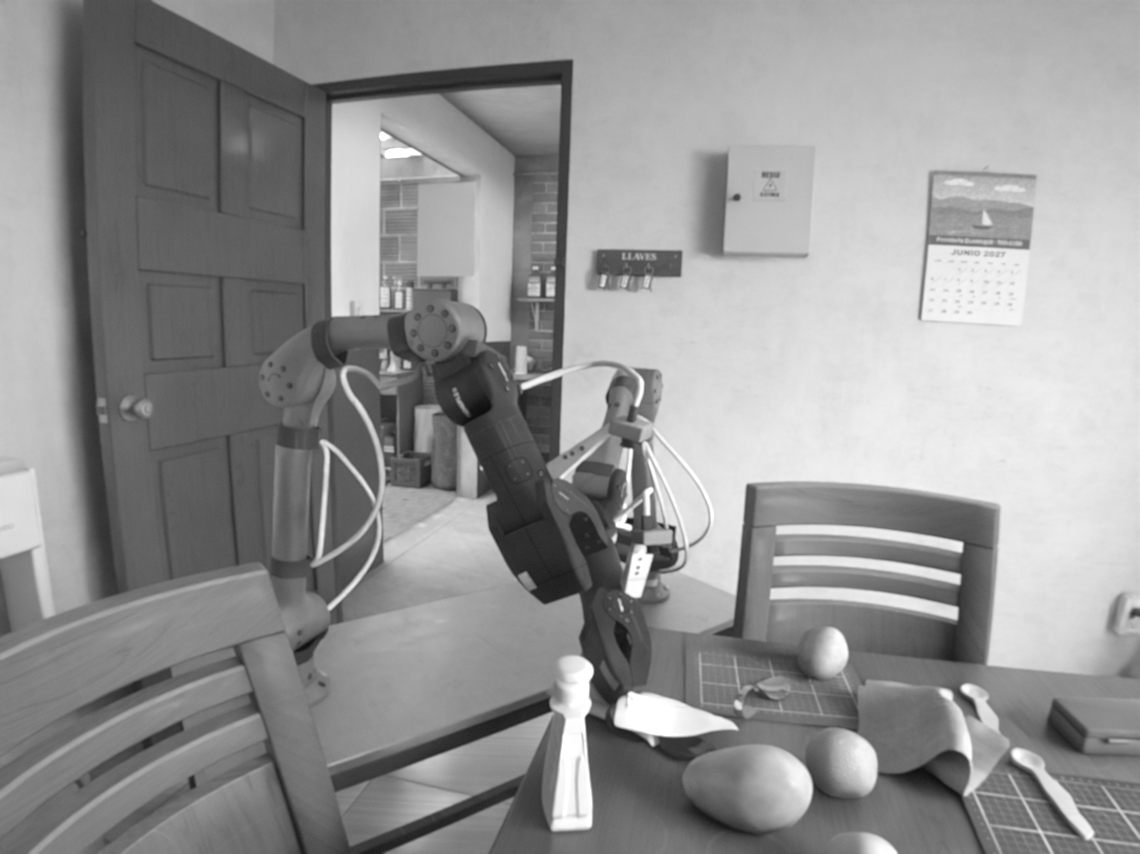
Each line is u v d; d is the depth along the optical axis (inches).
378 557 124.97
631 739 28.04
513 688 36.08
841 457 74.16
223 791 22.36
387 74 79.31
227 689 22.73
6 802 15.65
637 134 73.34
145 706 20.36
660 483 80.04
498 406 26.31
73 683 18.34
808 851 21.56
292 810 24.11
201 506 68.21
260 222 72.61
